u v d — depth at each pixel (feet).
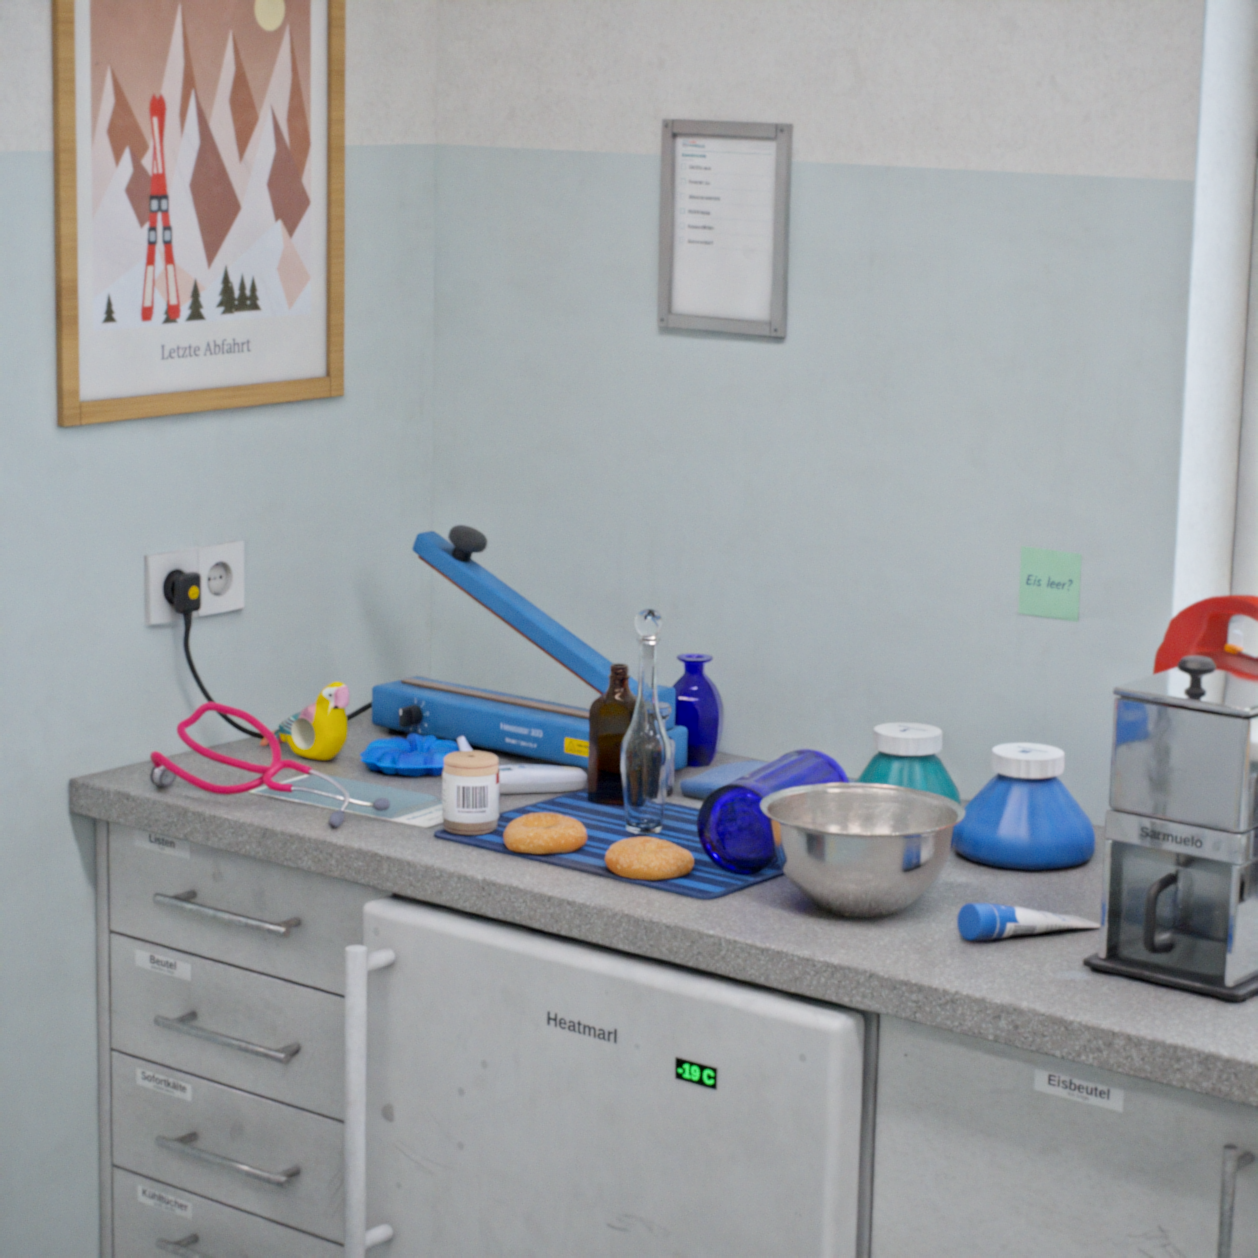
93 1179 11.636
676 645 11.977
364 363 12.232
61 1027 11.399
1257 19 10.519
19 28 10.609
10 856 11.085
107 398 11.143
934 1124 9.208
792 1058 9.260
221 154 11.434
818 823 10.001
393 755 11.375
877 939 9.430
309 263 11.885
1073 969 9.165
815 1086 9.220
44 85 10.732
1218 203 10.471
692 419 11.778
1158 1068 8.548
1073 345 10.702
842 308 11.280
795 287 11.397
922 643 11.263
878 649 11.388
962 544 11.097
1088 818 10.451
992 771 11.151
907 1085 9.251
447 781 10.490
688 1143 9.560
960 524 11.091
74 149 10.829
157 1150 11.422
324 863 10.481
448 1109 10.185
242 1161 11.140
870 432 11.278
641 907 9.724
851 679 11.483
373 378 12.286
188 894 11.066
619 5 11.724
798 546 11.550
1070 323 10.698
